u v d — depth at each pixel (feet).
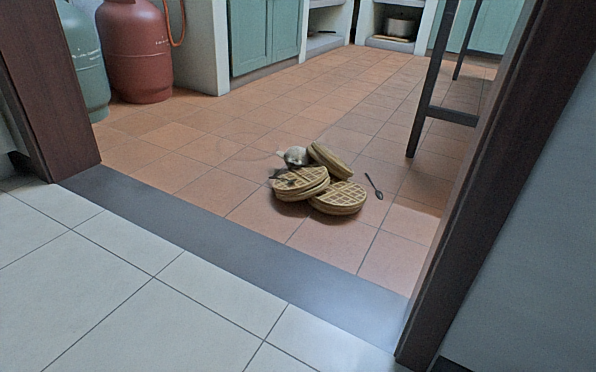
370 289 2.524
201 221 3.037
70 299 2.271
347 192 3.329
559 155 1.182
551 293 1.426
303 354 2.065
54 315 2.165
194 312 2.256
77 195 3.225
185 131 4.563
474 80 7.990
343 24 10.069
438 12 9.141
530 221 1.332
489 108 1.318
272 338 2.140
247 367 1.974
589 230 1.246
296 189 3.141
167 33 5.128
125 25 4.585
